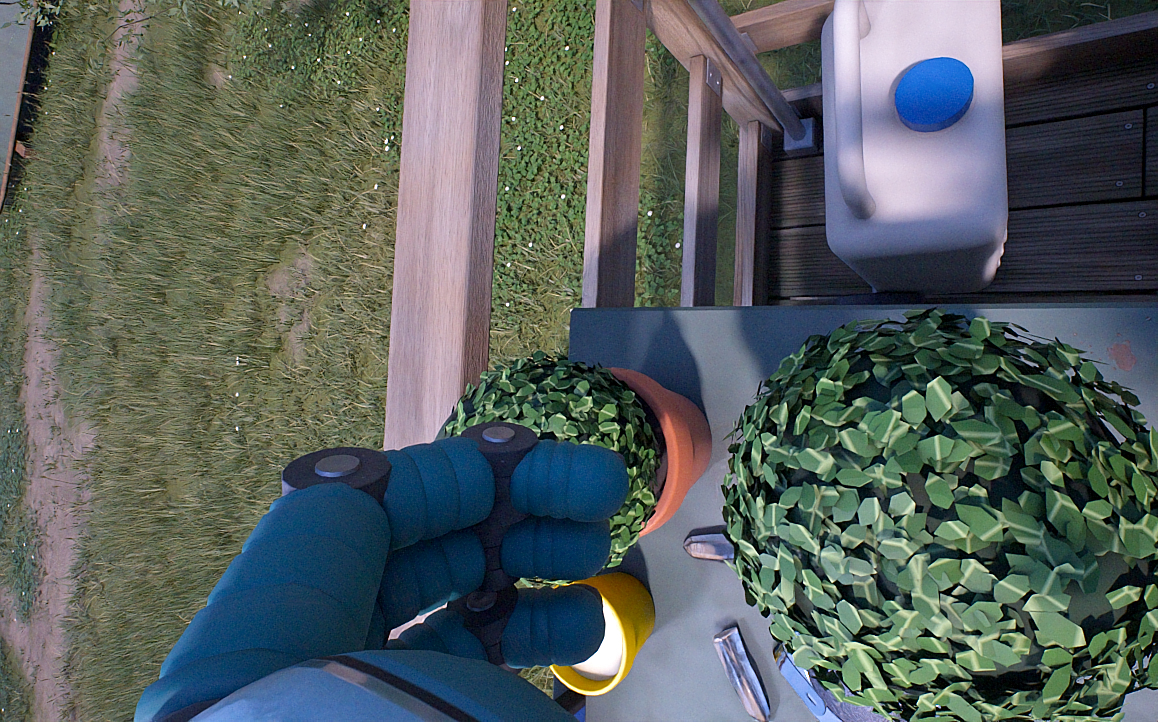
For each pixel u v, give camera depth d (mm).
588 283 678
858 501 191
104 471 4191
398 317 492
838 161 609
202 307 3802
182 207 3797
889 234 671
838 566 191
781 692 460
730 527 258
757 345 485
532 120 2194
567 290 2110
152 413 4103
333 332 2920
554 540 90
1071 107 966
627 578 525
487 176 469
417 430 472
